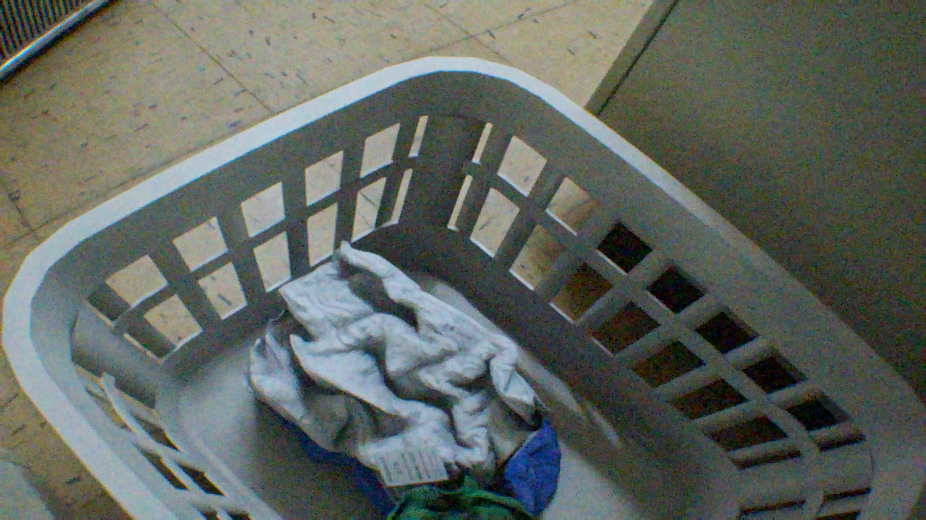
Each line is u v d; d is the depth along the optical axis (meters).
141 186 0.418
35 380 0.343
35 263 0.376
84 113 0.735
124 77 0.773
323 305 0.517
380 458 0.480
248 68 0.816
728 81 0.494
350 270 0.533
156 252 0.454
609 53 0.967
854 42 0.395
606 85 0.590
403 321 0.507
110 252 0.418
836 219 0.501
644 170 0.510
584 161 0.536
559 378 0.691
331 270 0.529
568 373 0.694
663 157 0.596
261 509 0.563
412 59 0.876
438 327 0.489
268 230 0.535
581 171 0.544
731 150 0.537
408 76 0.510
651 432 0.671
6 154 0.686
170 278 0.488
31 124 0.713
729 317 0.664
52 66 0.760
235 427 0.600
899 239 0.465
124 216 0.405
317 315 0.509
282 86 0.811
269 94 0.801
